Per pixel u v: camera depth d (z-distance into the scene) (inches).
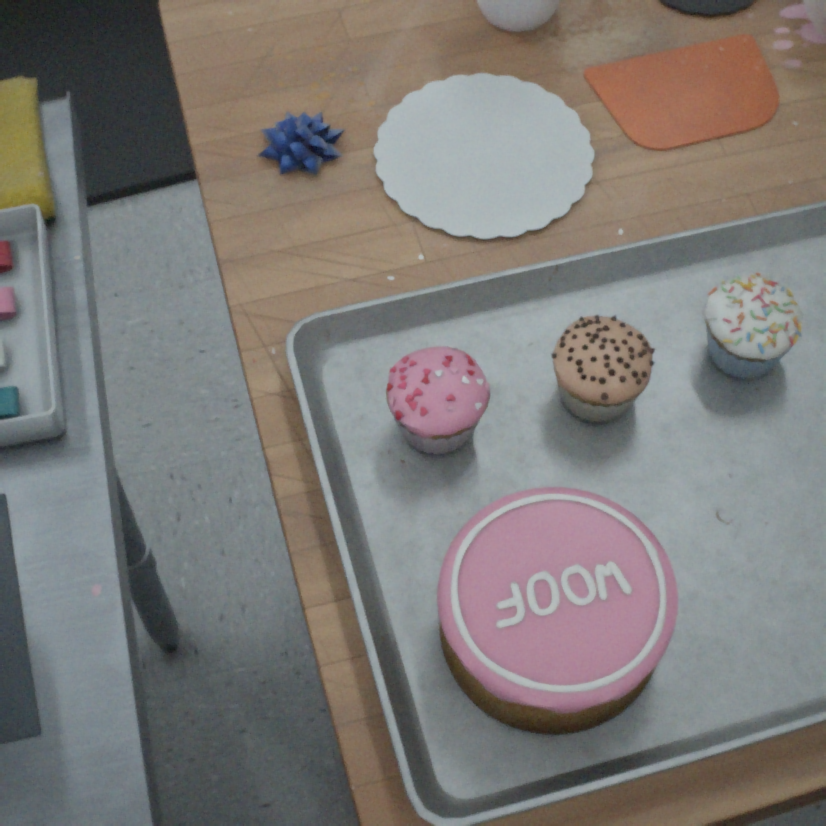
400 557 31.04
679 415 33.00
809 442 32.60
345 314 33.53
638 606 28.03
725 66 39.16
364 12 40.42
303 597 30.60
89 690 30.19
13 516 32.48
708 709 29.11
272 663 67.70
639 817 27.92
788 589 30.58
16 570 31.73
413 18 40.28
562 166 36.99
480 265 35.43
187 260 80.87
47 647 30.72
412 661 29.72
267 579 70.11
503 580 28.35
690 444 32.58
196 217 82.59
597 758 28.55
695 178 37.01
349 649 29.93
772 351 31.98
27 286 35.92
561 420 32.93
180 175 83.48
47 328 33.93
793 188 36.85
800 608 30.33
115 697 30.11
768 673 29.52
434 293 33.83
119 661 30.56
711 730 28.85
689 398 33.25
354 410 33.08
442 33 39.94
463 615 27.95
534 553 28.67
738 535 31.31
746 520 31.51
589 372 31.36
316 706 66.53
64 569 31.76
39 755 29.36
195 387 76.21
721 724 28.92
